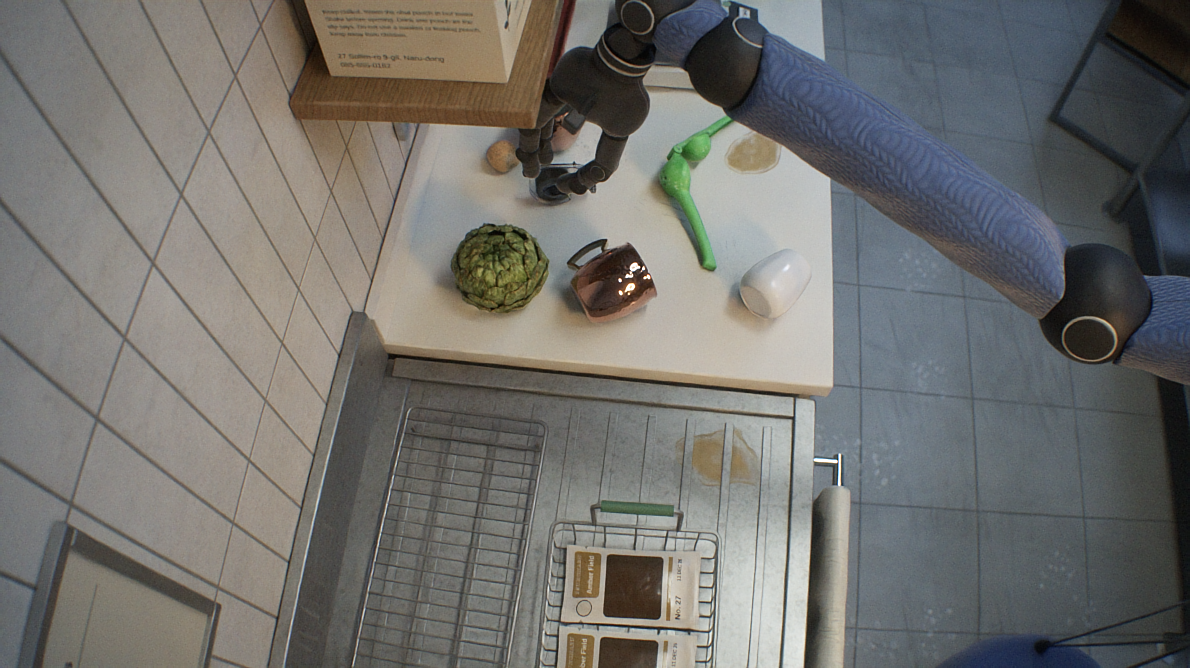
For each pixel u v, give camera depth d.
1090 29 2.758
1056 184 2.427
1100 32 2.174
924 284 2.269
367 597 1.054
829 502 1.172
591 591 1.064
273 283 0.874
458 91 0.844
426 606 1.076
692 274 1.259
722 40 0.763
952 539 1.957
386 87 0.850
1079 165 2.462
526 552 1.080
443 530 1.123
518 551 1.108
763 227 1.294
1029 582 1.900
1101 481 2.006
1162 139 2.048
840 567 1.124
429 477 1.156
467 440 1.148
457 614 1.073
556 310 1.235
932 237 0.779
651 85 1.408
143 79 0.586
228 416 0.799
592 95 0.859
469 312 1.236
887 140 0.750
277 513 0.930
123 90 0.563
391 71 0.846
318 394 1.032
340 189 1.030
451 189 1.334
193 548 0.740
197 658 0.733
